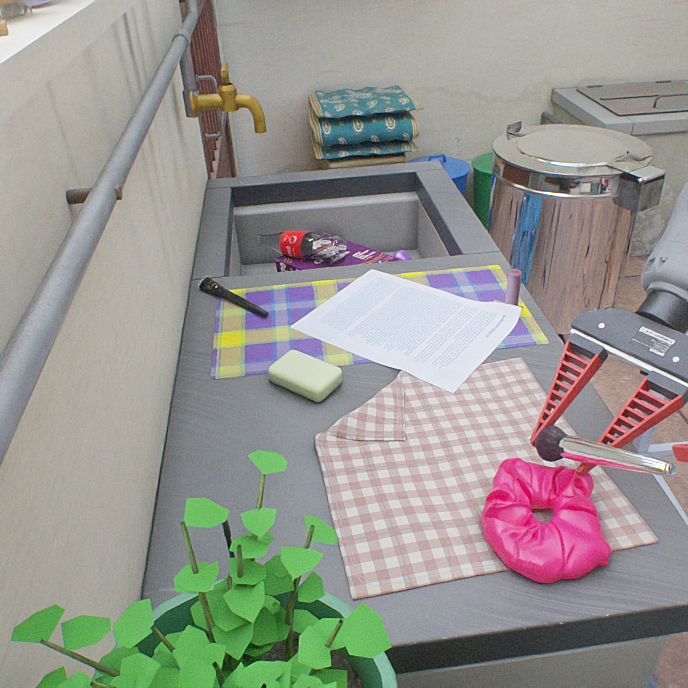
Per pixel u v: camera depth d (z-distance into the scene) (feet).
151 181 2.885
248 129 8.787
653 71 8.955
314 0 7.989
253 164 9.066
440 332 3.133
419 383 2.818
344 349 3.053
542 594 1.968
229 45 8.168
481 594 1.978
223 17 7.980
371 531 2.185
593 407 2.652
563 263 6.279
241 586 1.028
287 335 3.172
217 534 2.208
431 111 8.930
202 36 6.125
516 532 2.039
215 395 2.822
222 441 2.583
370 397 2.766
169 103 3.586
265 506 2.301
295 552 1.055
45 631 0.916
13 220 1.378
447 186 4.640
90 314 1.840
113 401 1.978
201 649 0.936
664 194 8.215
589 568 1.986
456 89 8.799
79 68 1.959
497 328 3.140
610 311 2.324
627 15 8.497
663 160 7.948
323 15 8.097
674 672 4.146
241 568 1.025
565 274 6.341
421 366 2.913
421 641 1.866
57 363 1.551
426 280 3.551
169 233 3.202
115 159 1.880
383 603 1.968
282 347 3.091
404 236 5.069
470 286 3.479
